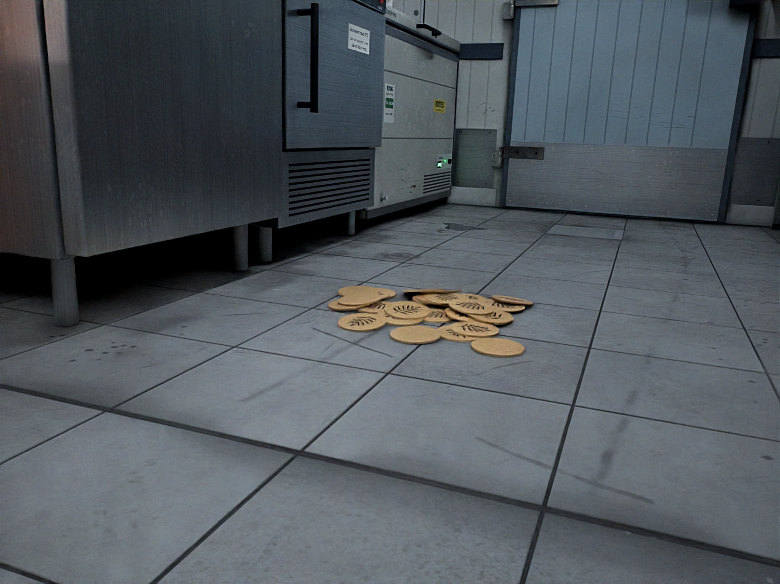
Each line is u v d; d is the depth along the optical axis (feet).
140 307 4.710
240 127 5.177
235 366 3.629
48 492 2.350
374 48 7.493
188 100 4.565
